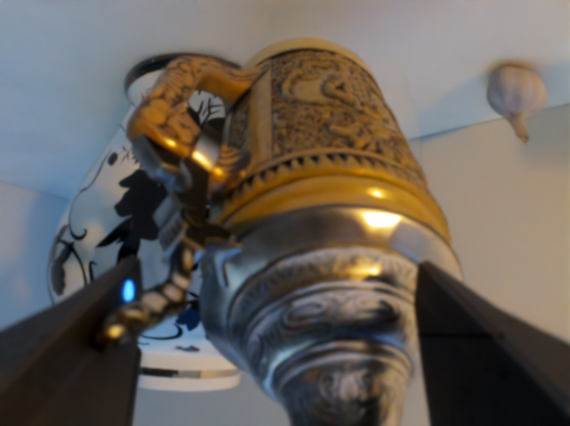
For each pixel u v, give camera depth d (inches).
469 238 17.26
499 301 15.84
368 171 4.70
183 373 11.95
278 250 4.26
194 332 11.03
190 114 13.42
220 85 7.41
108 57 14.10
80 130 20.09
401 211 4.57
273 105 6.50
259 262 4.34
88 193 11.96
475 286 16.65
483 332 2.59
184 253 3.79
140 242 10.73
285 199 4.60
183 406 26.55
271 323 4.12
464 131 18.36
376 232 4.19
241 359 5.04
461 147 18.32
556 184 15.21
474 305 2.87
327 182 4.56
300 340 3.94
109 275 3.29
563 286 14.27
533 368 2.06
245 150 5.52
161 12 11.88
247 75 7.81
